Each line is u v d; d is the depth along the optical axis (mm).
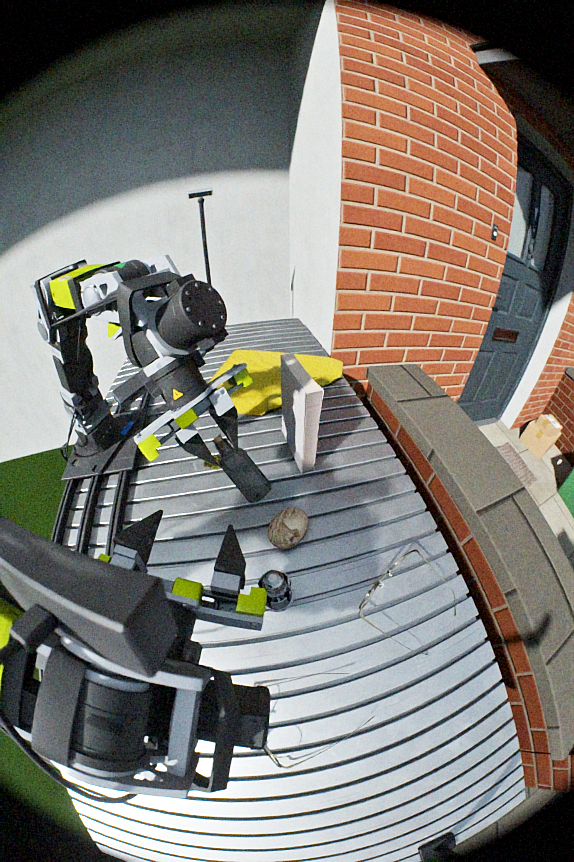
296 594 347
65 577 59
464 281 766
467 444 692
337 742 181
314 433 436
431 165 425
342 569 373
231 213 937
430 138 341
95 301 191
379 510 445
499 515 515
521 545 447
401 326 887
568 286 820
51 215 589
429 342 962
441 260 699
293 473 506
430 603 319
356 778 130
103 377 1372
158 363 247
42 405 1329
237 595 193
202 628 305
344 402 663
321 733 194
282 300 1345
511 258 819
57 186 484
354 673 258
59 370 335
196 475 510
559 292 915
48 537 1088
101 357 1280
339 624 312
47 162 334
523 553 432
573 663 183
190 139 578
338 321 832
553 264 812
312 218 760
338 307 794
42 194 467
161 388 265
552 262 802
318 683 251
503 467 623
